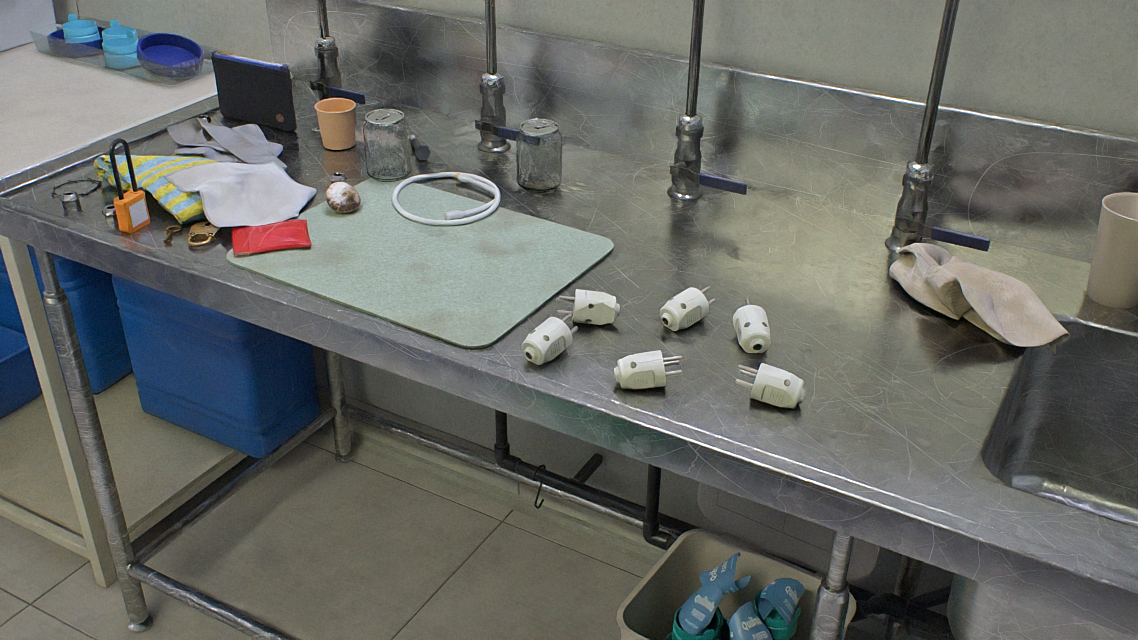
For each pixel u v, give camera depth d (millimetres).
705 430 1111
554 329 1206
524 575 2060
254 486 2268
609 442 1134
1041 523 1001
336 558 2093
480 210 1510
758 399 1146
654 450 1108
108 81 1987
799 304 1327
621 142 1693
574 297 1269
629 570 2074
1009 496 1032
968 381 1193
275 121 1762
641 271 1391
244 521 2178
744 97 1559
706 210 1544
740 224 1508
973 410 1148
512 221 1497
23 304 1719
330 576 2053
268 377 2140
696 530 1595
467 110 1813
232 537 2139
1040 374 1343
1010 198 1438
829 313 1310
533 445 2134
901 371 1207
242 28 2021
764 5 1515
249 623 1751
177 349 2163
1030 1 1350
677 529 1888
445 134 1766
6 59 2077
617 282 1366
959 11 1394
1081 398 1344
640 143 1677
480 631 1943
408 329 1265
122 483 2139
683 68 1585
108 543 2001
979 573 982
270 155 1647
